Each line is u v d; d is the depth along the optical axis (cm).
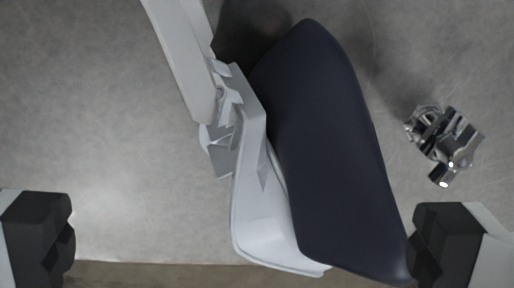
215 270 153.0
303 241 17.3
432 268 9.3
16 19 21.3
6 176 25.7
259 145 17.6
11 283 8.6
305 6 24.0
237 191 18.2
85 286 146.7
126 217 28.9
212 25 23.6
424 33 26.0
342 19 24.7
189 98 14.7
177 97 25.4
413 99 27.5
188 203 29.2
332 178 16.0
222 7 23.2
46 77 23.3
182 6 13.4
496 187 34.1
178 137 26.6
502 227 8.8
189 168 27.9
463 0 25.3
